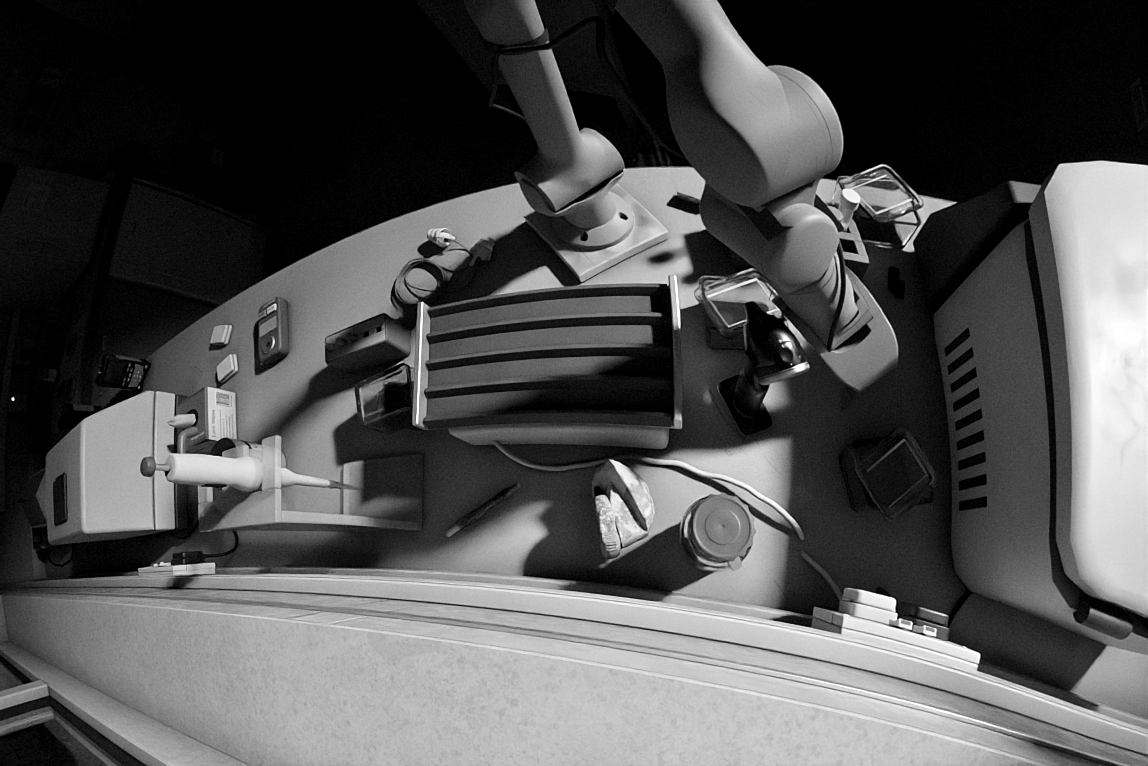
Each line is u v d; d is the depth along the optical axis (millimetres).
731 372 338
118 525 763
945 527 235
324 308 585
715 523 279
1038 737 81
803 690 163
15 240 684
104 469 704
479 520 561
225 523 844
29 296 1029
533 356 366
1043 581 97
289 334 636
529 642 236
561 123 164
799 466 330
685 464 398
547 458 489
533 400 384
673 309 268
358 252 520
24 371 1283
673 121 73
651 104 503
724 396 347
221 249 1356
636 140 634
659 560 452
